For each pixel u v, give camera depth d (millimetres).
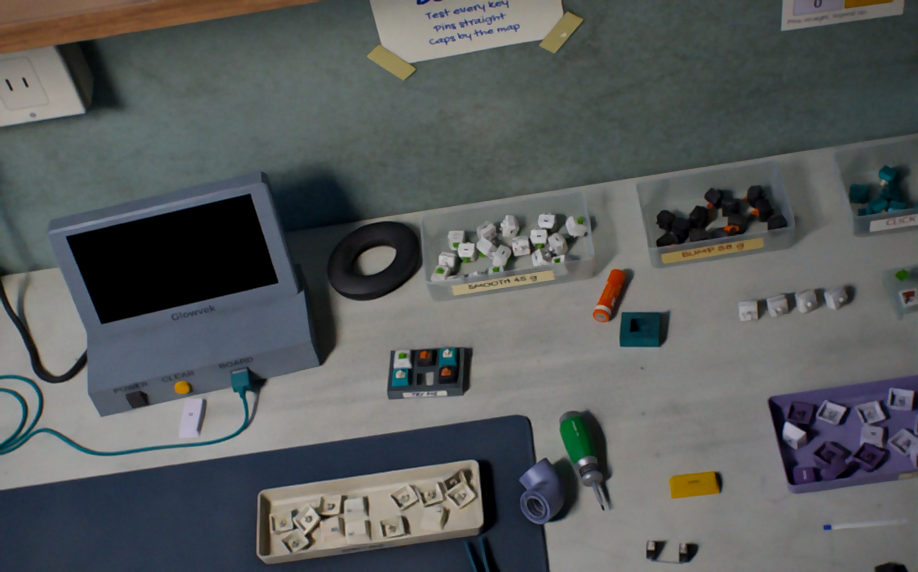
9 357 1365
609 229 1354
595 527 1161
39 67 1200
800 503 1147
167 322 1310
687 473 1179
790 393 1193
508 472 1201
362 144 1344
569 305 1305
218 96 1293
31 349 1359
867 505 1137
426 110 1319
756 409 1207
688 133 1360
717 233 1310
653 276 1311
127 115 1302
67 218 1260
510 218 1358
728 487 1165
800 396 1194
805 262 1295
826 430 1183
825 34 1285
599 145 1364
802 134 1370
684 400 1223
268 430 1268
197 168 1353
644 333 1258
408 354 1275
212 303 1305
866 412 1185
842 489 1149
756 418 1202
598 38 1272
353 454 1235
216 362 1277
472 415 1246
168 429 1285
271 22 1238
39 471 1277
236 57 1262
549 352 1276
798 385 1216
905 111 1358
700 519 1151
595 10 1250
